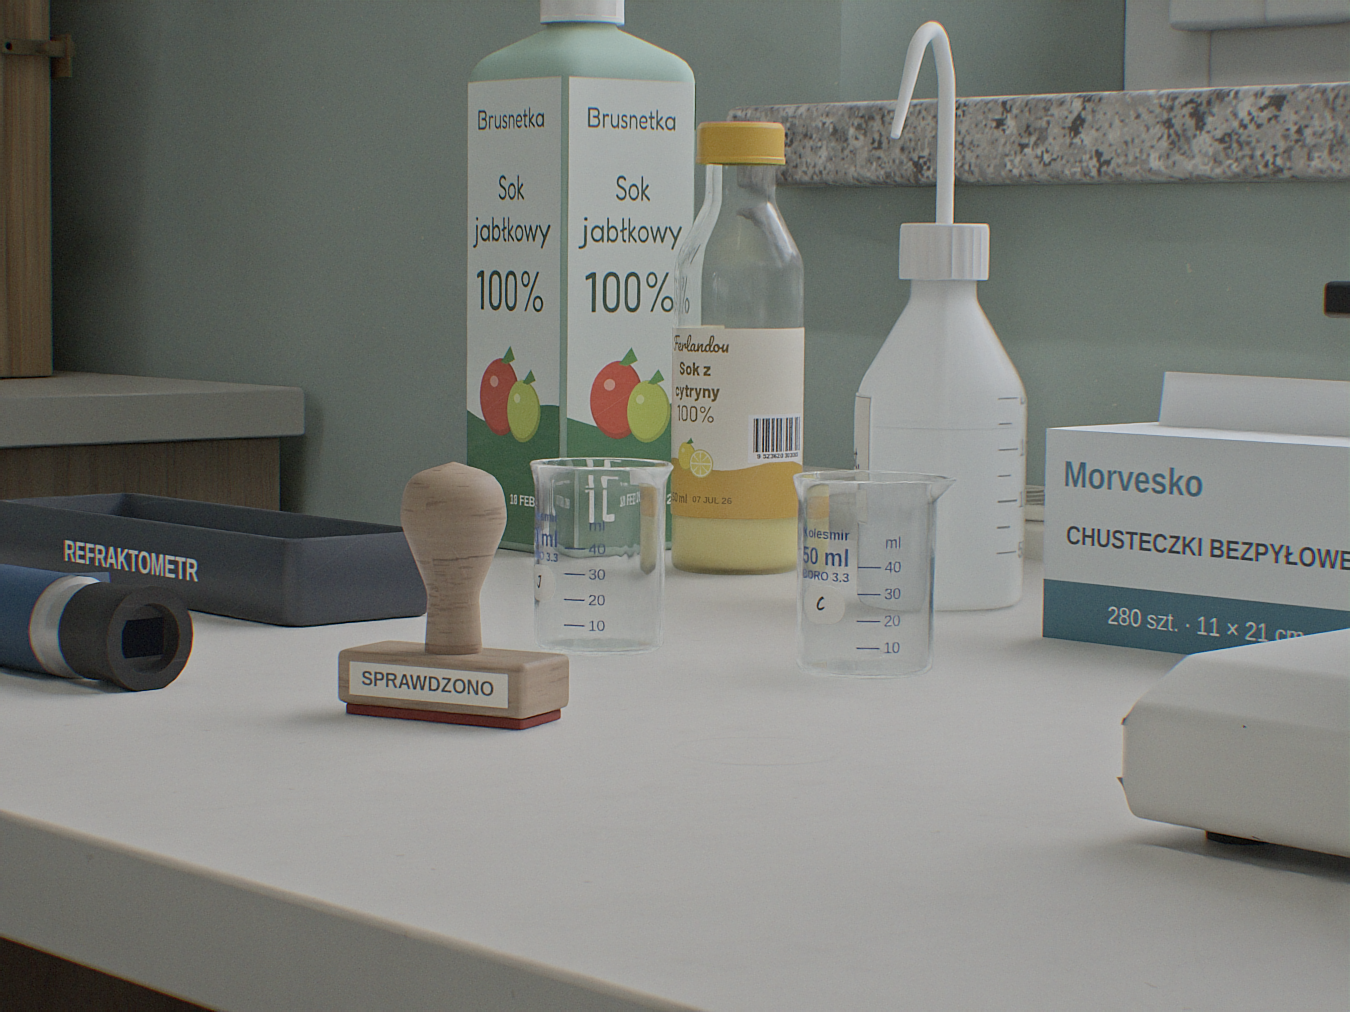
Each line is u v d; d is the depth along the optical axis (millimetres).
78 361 2123
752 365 1193
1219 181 1344
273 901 612
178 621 886
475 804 706
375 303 1860
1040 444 1465
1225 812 645
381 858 643
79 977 1245
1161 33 1675
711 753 780
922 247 1092
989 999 527
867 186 1523
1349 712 630
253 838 663
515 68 1274
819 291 1572
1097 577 1004
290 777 739
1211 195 1381
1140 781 662
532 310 1271
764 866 638
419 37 1814
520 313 1278
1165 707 658
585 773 749
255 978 618
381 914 589
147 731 806
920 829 680
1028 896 611
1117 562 998
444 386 1813
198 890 632
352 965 592
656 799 714
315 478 1917
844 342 1561
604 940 569
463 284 1794
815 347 1577
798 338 1206
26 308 1966
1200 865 643
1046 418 1461
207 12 1981
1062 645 1000
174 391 1830
